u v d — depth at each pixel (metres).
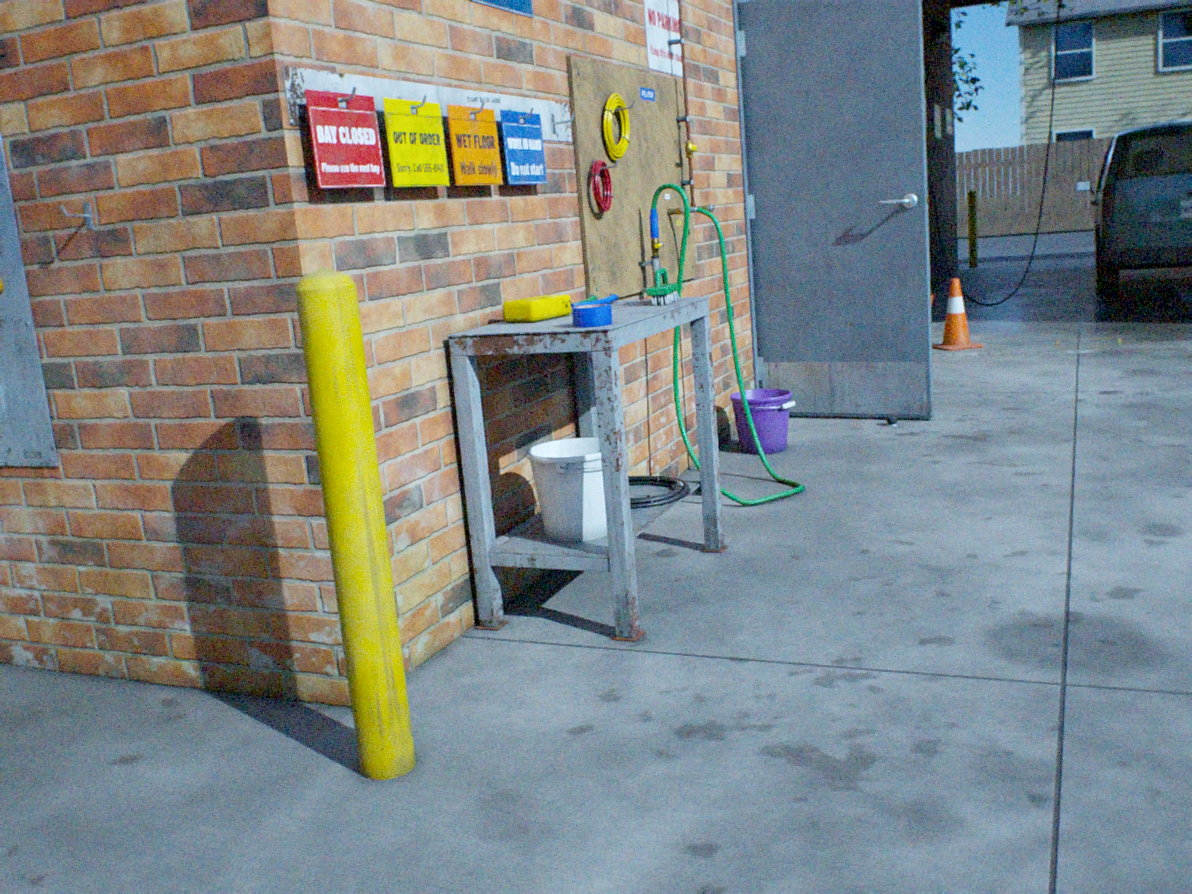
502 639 2.960
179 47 2.392
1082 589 2.956
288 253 2.394
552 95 3.504
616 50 3.979
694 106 4.770
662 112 4.359
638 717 2.433
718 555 3.516
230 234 2.443
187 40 2.380
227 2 2.320
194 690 2.785
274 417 2.503
